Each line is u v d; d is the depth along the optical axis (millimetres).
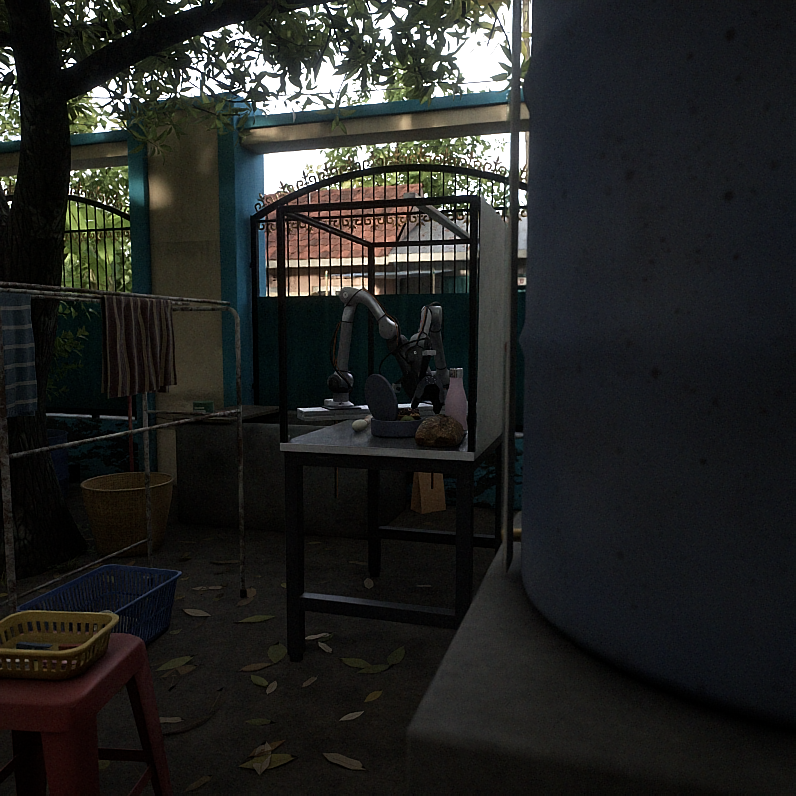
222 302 2602
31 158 2752
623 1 552
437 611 2070
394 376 4358
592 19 582
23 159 2766
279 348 2116
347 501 3525
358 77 3174
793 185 481
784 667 508
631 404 573
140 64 2934
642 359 560
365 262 14208
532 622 726
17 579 2952
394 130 4124
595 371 604
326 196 16836
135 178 4601
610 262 584
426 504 4072
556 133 649
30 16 2457
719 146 507
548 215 670
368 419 2549
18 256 2916
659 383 551
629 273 567
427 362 2368
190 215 4559
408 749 532
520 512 1177
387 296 4327
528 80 718
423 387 2349
